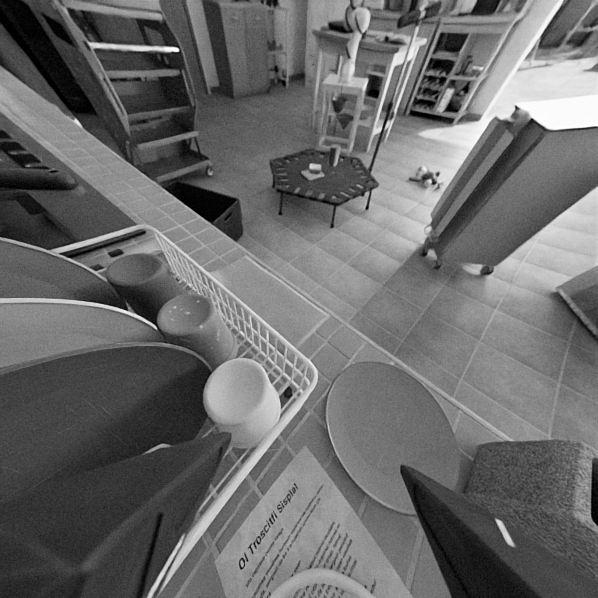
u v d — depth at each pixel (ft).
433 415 1.027
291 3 15.562
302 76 18.248
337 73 11.732
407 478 0.277
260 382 0.701
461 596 0.200
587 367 4.754
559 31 23.492
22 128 2.442
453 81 13.247
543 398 4.316
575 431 4.051
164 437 0.795
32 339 0.622
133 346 0.547
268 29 15.170
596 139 4.080
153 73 6.399
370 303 5.397
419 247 6.837
